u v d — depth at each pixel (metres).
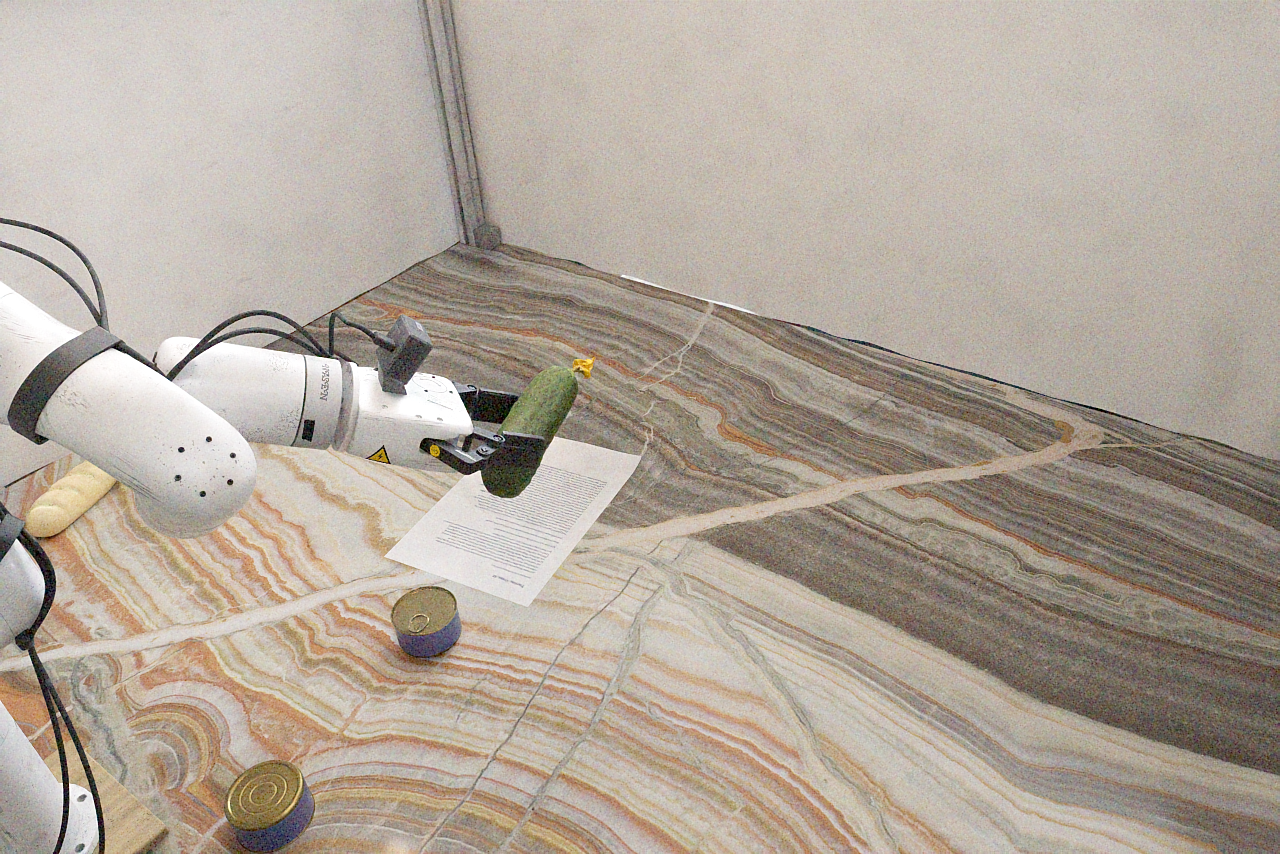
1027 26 1.136
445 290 1.736
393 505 1.244
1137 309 1.228
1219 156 1.085
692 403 1.396
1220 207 1.109
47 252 1.278
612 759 0.914
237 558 1.177
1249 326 1.159
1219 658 0.971
